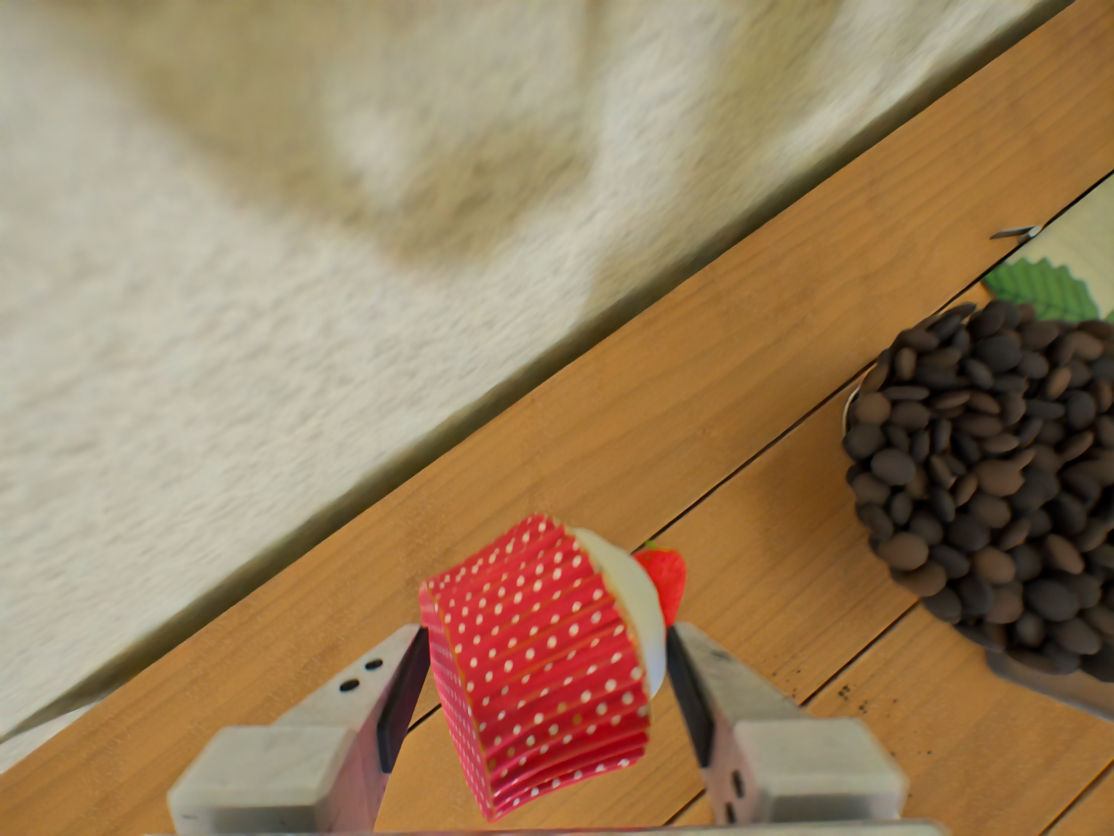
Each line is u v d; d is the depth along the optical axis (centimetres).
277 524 25.9
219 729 25.7
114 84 6.9
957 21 27.8
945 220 31.4
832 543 26.9
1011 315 19.4
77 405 11.1
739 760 6.8
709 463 28.2
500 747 7.9
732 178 26.0
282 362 14.6
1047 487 17.4
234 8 7.0
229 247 10.2
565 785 9.2
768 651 25.8
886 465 17.7
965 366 18.5
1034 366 18.3
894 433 18.0
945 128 33.0
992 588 16.8
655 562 12.3
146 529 17.7
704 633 26.1
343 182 10.7
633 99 14.8
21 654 19.5
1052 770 24.1
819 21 17.9
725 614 26.2
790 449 28.2
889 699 25.0
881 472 17.8
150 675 26.4
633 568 11.6
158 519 17.6
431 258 15.0
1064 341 18.4
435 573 27.2
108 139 7.3
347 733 6.7
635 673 8.8
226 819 5.8
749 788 6.5
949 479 17.5
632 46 12.8
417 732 25.3
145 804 24.9
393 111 10.0
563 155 14.9
